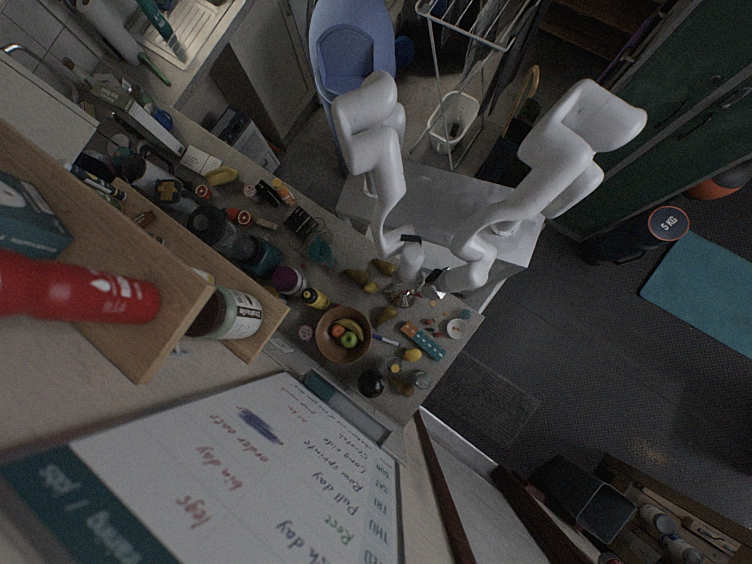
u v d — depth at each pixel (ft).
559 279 6.131
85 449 0.861
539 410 5.988
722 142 3.229
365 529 1.365
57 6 3.957
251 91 5.568
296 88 6.239
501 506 4.503
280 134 6.630
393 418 3.511
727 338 5.588
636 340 5.832
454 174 3.706
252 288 2.286
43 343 1.153
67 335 1.278
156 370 1.311
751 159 3.979
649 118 3.462
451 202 3.683
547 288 6.152
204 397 1.453
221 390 1.607
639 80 3.218
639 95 3.333
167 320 1.270
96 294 0.995
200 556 0.805
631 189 4.365
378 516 1.527
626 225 4.963
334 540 1.178
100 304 1.016
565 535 3.940
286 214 3.926
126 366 1.282
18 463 0.725
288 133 7.078
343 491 1.523
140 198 2.505
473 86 6.732
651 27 6.122
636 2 5.663
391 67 4.237
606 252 5.426
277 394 2.052
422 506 2.039
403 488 2.099
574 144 1.627
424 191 3.745
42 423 0.880
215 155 4.162
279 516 1.106
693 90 3.016
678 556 4.559
